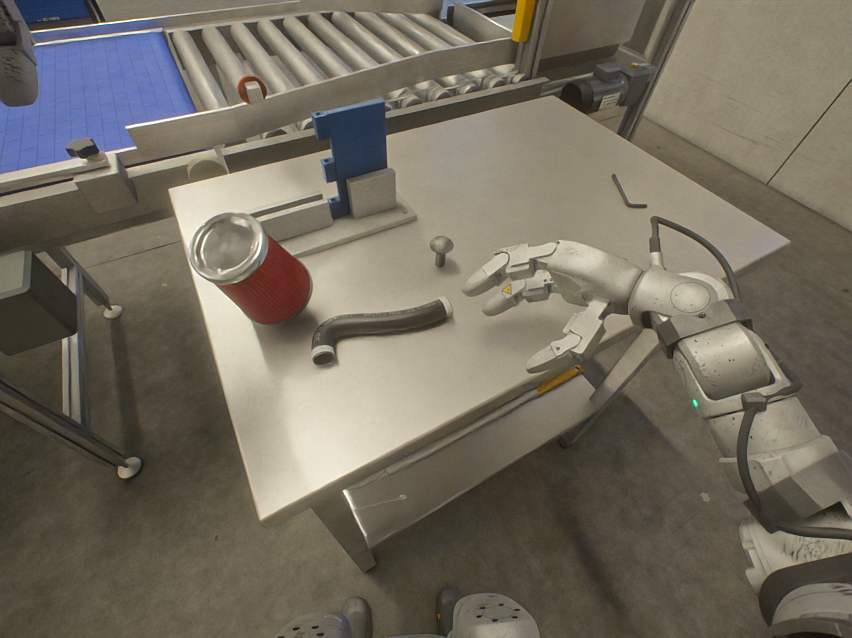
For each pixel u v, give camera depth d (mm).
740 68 2182
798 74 1987
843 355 1549
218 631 982
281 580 1050
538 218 616
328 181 534
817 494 241
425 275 534
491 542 1118
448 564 1083
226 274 357
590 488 1216
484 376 441
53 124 738
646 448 1298
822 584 199
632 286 341
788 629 160
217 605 1013
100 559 1067
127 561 1066
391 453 387
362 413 410
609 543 1125
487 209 626
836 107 1913
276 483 366
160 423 1303
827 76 1901
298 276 437
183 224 584
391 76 828
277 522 366
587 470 1249
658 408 1387
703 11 2234
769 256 593
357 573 1064
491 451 975
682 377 313
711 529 1155
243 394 419
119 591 1025
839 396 1437
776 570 235
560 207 635
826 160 2013
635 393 1421
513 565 1086
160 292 1647
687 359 302
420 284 524
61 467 1209
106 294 1522
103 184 603
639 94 1085
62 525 1114
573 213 626
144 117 764
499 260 397
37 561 1060
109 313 1554
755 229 615
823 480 242
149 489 1178
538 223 608
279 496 359
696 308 307
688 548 1123
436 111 877
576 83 995
